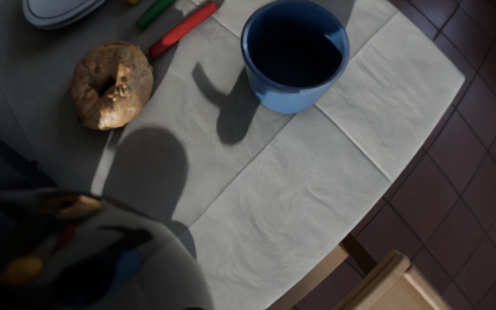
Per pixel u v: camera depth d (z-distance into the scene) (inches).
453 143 34.78
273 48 7.97
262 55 7.99
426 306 7.58
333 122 7.88
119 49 7.54
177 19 8.65
